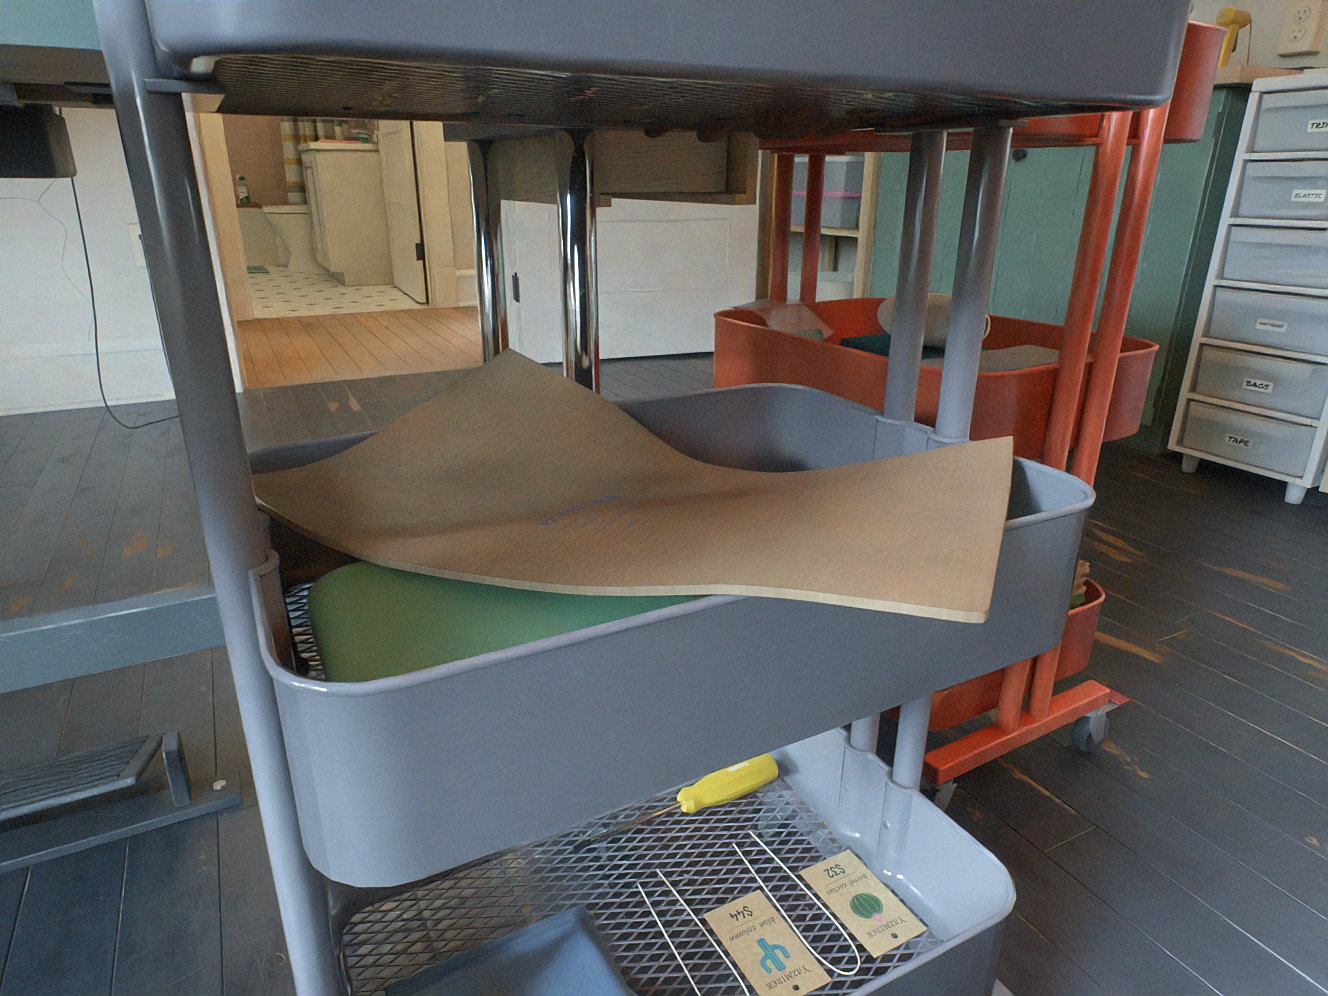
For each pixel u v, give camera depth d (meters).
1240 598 1.373
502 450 0.560
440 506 0.491
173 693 1.111
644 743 0.345
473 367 3.002
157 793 0.915
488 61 0.239
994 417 0.741
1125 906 0.793
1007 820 0.897
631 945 0.750
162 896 0.800
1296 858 0.851
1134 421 0.855
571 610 0.377
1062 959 0.739
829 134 0.578
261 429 2.261
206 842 0.864
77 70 0.527
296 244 5.891
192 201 0.312
